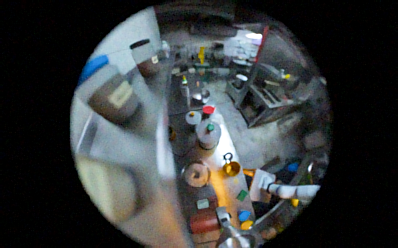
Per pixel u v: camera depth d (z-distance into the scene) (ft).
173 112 2.807
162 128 0.370
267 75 3.353
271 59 2.427
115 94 0.234
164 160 0.297
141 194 0.191
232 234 0.292
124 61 0.648
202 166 1.818
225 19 4.022
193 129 2.150
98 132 0.325
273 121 6.050
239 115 6.270
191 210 1.248
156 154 0.288
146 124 0.367
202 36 7.672
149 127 0.357
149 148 0.300
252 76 3.683
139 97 0.509
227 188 1.558
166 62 1.122
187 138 2.285
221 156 2.013
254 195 1.664
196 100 2.738
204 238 0.734
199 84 3.858
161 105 0.438
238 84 5.826
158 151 0.296
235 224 0.944
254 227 0.756
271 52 2.022
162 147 0.318
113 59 0.412
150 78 0.708
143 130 0.347
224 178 1.703
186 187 1.584
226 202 1.352
